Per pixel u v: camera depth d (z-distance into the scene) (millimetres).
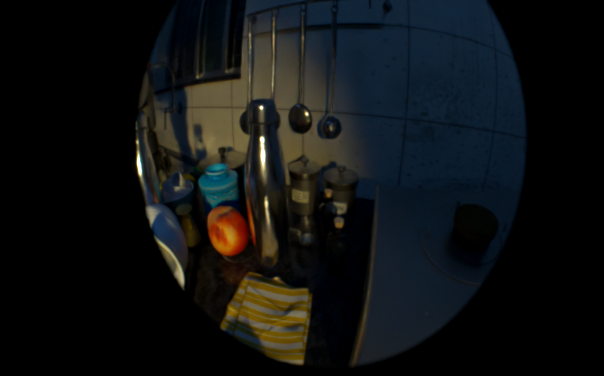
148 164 196
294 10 490
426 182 479
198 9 736
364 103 489
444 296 132
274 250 265
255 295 218
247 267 276
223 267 260
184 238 184
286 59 524
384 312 132
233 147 639
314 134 542
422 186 484
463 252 184
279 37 517
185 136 731
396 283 164
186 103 691
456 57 397
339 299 238
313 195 449
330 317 206
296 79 527
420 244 218
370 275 181
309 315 206
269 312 197
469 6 349
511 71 338
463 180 446
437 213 279
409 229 251
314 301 232
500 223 208
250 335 150
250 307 195
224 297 201
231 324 156
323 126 433
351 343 164
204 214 389
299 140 558
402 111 466
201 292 189
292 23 499
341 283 269
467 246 185
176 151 786
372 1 431
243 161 517
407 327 110
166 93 748
